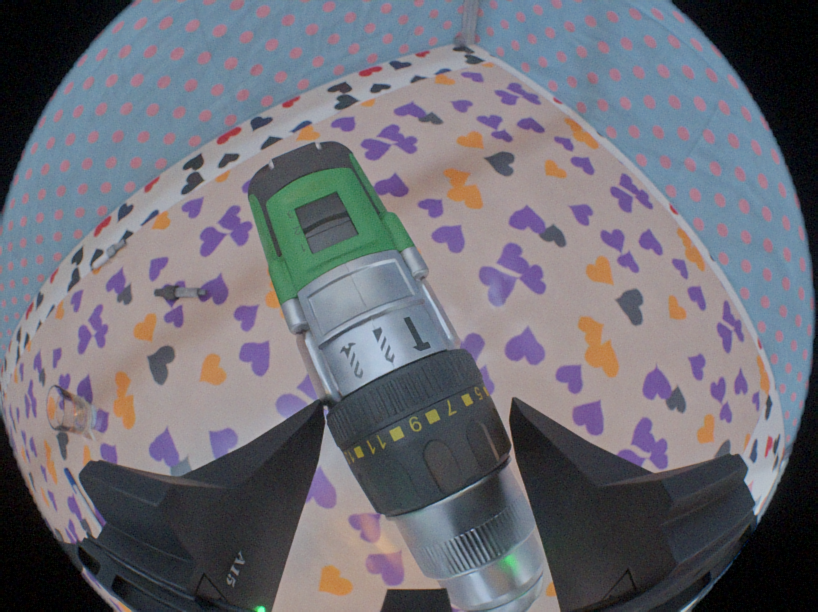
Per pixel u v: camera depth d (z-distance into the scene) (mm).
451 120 456
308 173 134
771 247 254
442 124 453
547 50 428
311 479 107
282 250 123
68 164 295
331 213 123
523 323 346
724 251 351
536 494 94
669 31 212
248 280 372
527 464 101
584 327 344
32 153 200
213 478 70
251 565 68
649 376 324
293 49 411
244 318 356
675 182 380
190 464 298
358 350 109
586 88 420
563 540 75
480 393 113
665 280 364
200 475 70
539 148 437
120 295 370
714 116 249
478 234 385
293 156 138
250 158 440
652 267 370
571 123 461
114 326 355
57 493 263
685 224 397
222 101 417
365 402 105
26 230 285
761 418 288
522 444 105
